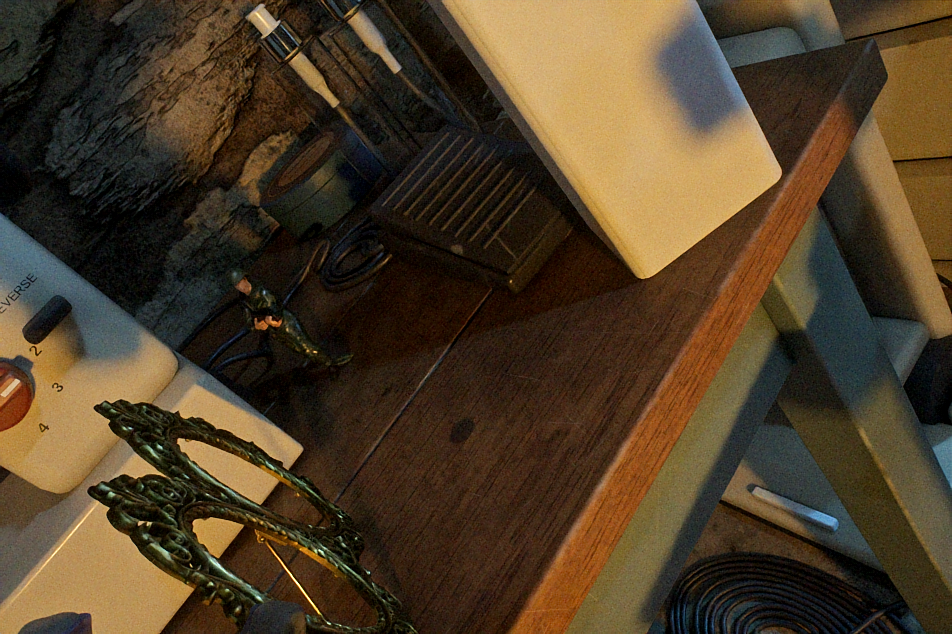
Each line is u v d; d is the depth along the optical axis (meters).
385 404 0.370
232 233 0.755
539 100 0.255
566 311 0.325
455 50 0.904
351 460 0.354
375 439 0.354
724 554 1.009
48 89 0.663
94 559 0.327
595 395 0.275
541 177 0.378
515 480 0.271
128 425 0.250
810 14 0.636
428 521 0.287
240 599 0.189
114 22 0.689
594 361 0.289
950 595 0.529
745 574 0.962
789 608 0.897
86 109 0.669
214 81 0.729
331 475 0.357
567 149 0.267
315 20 0.805
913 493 0.468
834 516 0.879
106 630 0.333
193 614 0.350
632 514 0.254
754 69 0.364
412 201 0.427
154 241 0.731
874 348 0.416
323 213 0.630
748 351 0.371
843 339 0.394
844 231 0.816
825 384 0.400
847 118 0.311
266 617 0.155
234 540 0.374
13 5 0.627
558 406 0.284
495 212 0.380
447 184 0.417
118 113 0.684
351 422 0.380
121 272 0.713
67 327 0.336
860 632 0.824
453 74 0.912
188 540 0.198
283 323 0.415
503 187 0.392
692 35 0.256
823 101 0.309
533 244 0.354
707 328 0.268
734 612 0.945
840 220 0.806
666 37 0.254
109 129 0.681
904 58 0.808
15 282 0.323
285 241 0.704
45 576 0.316
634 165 0.275
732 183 0.288
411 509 0.299
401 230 0.421
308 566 0.317
